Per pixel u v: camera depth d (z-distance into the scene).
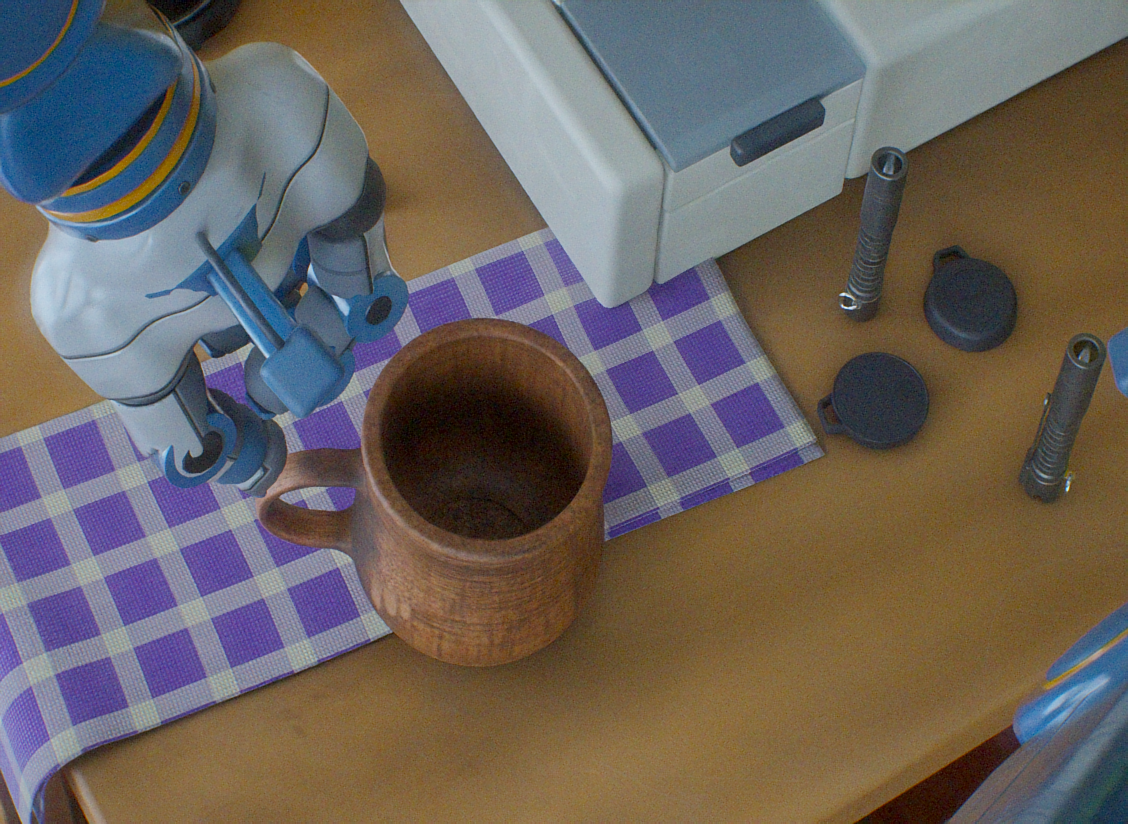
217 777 0.936
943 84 1.052
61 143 0.686
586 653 0.965
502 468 0.980
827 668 0.966
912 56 1.022
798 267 1.054
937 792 1.778
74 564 0.974
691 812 0.936
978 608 0.980
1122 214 1.073
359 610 0.968
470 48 1.052
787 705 0.958
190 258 0.742
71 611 0.964
